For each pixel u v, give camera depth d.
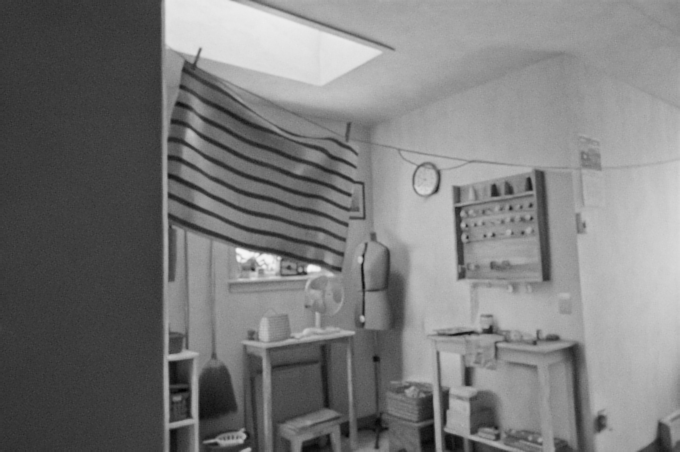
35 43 0.078
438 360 3.088
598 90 3.052
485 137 3.214
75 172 0.080
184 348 3.012
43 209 0.077
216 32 2.729
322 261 1.502
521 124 3.008
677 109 3.918
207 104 1.345
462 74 3.069
